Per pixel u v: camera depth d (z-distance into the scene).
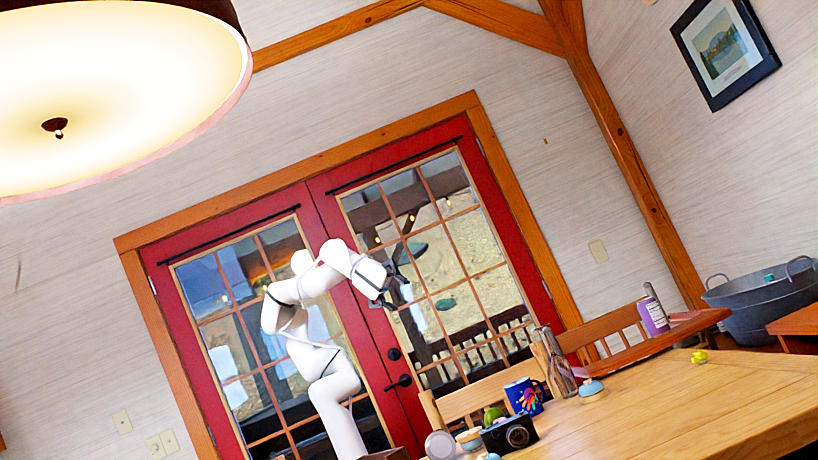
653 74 3.146
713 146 2.917
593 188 3.708
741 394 1.332
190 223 3.635
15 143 1.559
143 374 3.549
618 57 3.404
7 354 3.553
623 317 2.576
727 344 2.734
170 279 3.614
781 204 2.631
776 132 2.480
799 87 2.270
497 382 2.330
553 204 3.693
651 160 3.530
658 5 2.869
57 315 3.582
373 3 3.783
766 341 2.430
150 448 3.496
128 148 1.860
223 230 3.652
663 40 2.945
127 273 3.596
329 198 3.682
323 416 2.354
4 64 1.276
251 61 1.671
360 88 3.763
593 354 3.573
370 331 3.638
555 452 1.499
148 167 3.691
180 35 1.441
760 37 2.314
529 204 3.692
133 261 3.605
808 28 2.124
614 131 3.658
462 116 3.750
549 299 3.627
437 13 3.826
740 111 2.633
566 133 3.745
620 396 1.762
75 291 3.600
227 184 3.684
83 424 3.512
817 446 2.589
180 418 3.523
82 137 1.668
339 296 3.614
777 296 2.327
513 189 3.682
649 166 3.582
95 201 3.663
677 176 3.335
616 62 3.447
